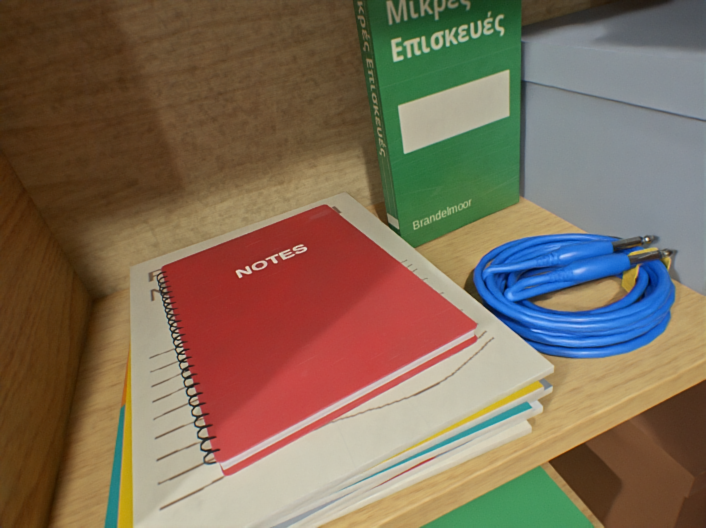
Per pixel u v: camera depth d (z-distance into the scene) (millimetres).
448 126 369
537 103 388
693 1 386
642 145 307
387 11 309
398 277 306
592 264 284
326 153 453
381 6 306
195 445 236
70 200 390
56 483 269
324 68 416
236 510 203
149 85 373
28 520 233
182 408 258
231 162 424
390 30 316
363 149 465
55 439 285
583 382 262
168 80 376
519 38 365
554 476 604
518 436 239
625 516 497
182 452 234
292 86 413
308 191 464
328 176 464
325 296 302
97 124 372
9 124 352
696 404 433
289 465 217
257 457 221
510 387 231
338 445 221
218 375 258
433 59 339
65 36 340
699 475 382
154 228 426
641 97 291
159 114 385
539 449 239
